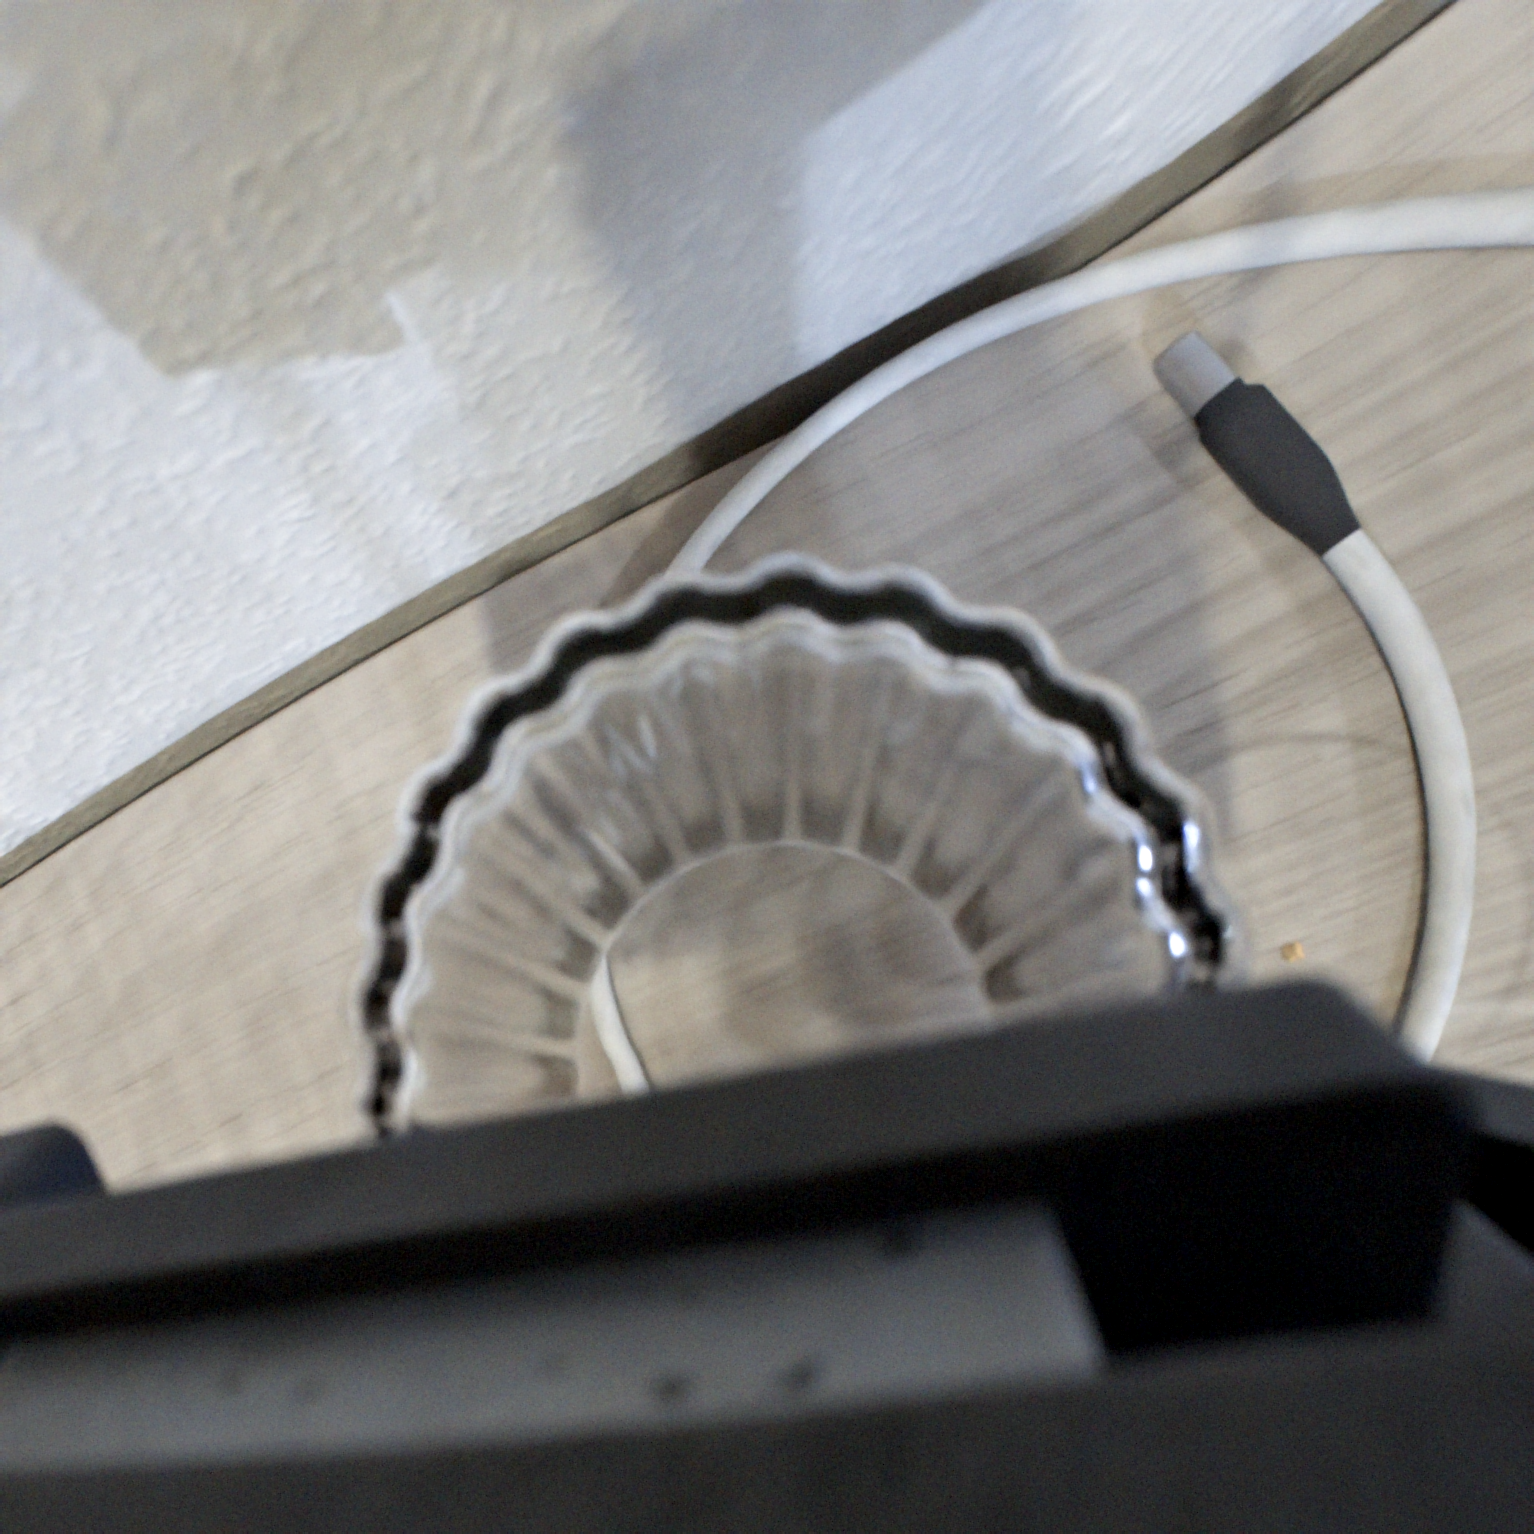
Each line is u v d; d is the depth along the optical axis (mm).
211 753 287
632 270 177
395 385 190
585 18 131
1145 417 195
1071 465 201
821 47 146
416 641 262
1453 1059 186
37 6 109
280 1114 289
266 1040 288
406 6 122
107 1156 311
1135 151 189
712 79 145
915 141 168
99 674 252
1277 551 189
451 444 213
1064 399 200
